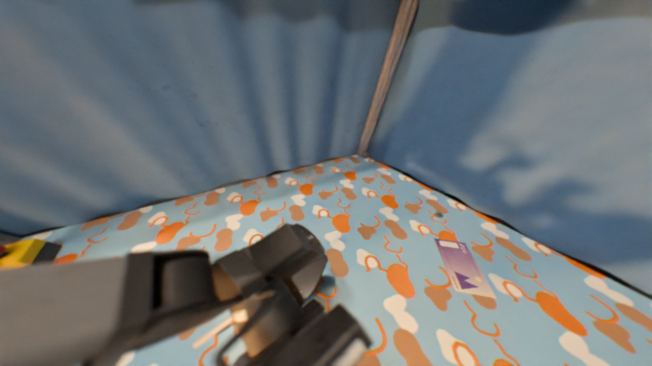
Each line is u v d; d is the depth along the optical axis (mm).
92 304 86
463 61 388
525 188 396
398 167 686
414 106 514
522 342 262
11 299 75
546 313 295
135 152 371
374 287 321
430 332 269
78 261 99
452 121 464
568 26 271
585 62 273
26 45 224
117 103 302
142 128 345
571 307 304
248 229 421
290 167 649
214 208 477
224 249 375
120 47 263
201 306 117
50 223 396
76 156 336
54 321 76
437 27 391
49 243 350
